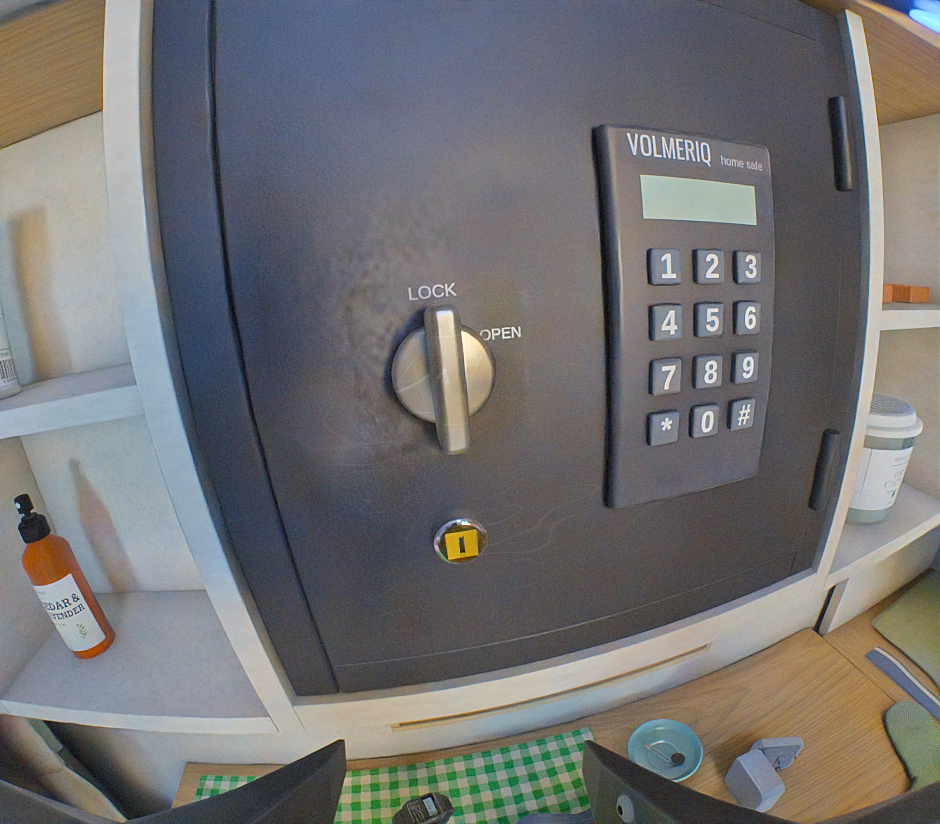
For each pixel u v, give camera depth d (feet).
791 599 0.940
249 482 0.633
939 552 1.896
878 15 0.512
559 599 0.778
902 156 1.038
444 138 0.532
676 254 0.580
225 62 0.447
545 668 0.831
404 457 0.648
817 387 0.757
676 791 0.194
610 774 0.236
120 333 0.960
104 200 0.856
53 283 0.881
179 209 0.507
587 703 1.643
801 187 0.630
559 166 0.565
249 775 1.408
